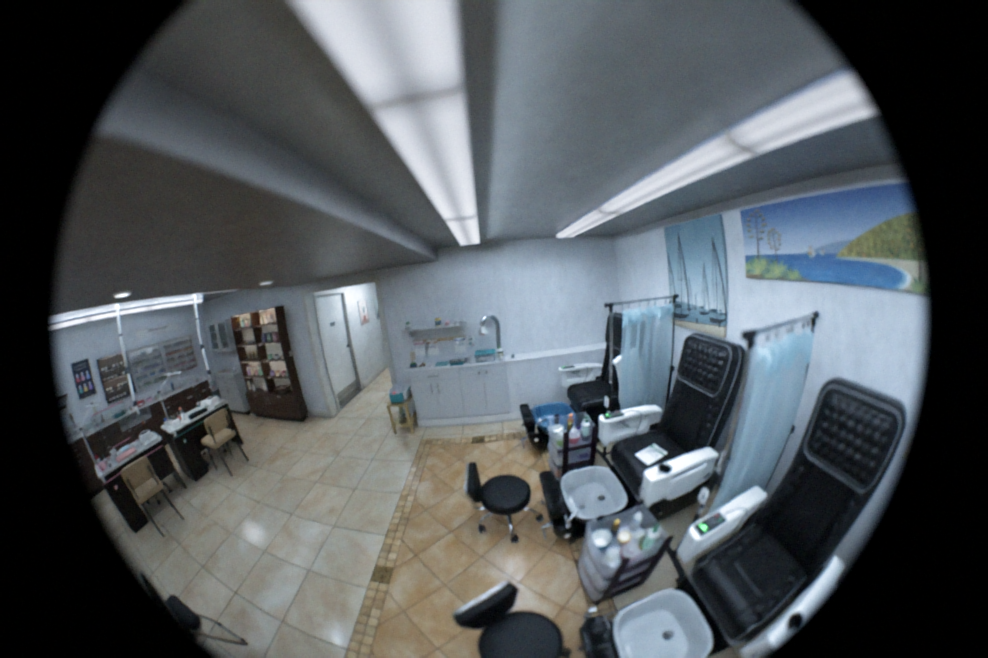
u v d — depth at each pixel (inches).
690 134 23.07
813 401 23.95
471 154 33.57
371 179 35.99
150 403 56.33
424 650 20.70
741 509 22.25
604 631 16.88
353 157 27.59
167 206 10.14
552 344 134.73
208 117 7.86
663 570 32.79
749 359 26.01
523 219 81.23
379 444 111.86
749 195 39.96
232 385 123.20
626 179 44.60
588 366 115.21
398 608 32.01
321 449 103.05
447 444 111.85
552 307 132.01
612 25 9.30
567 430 80.78
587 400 95.44
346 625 22.89
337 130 20.58
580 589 35.74
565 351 127.66
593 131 27.19
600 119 24.04
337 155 25.80
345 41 8.24
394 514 67.26
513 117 24.48
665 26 7.59
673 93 15.87
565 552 48.81
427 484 84.00
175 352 92.03
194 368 110.51
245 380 126.41
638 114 21.56
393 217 60.47
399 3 6.46
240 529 39.91
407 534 58.84
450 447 109.25
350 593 33.36
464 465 95.47
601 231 112.06
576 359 125.58
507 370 125.47
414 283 128.77
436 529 61.69
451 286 129.43
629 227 101.40
